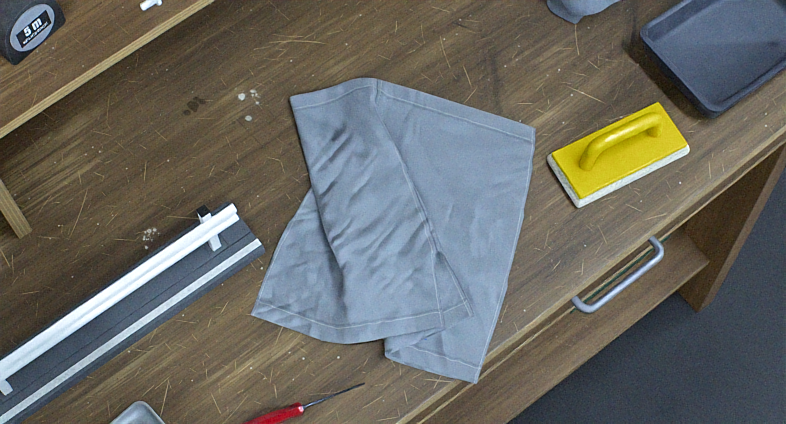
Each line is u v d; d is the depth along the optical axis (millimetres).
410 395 1284
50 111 1432
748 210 1814
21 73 1203
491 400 1915
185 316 1322
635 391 2114
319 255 1350
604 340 1956
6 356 1287
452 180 1388
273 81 1447
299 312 1322
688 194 1382
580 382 2122
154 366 1298
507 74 1450
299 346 1307
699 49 1462
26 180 1393
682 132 1417
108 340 1295
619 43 1469
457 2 1494
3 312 1323
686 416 2093
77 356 1287
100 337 1297
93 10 1234
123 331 1299
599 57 1460
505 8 1490
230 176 1394
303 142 1403
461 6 1492
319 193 1373
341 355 1303
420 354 1301
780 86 1444
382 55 1462
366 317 1304
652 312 2176
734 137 1414
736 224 1870
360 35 1474
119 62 1461
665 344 2150
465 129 1416
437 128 1416
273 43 1470
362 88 1422
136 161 1403
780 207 2264
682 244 2027
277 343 1309
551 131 1417
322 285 1335
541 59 1459
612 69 1453
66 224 1369
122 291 1267
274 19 1485
